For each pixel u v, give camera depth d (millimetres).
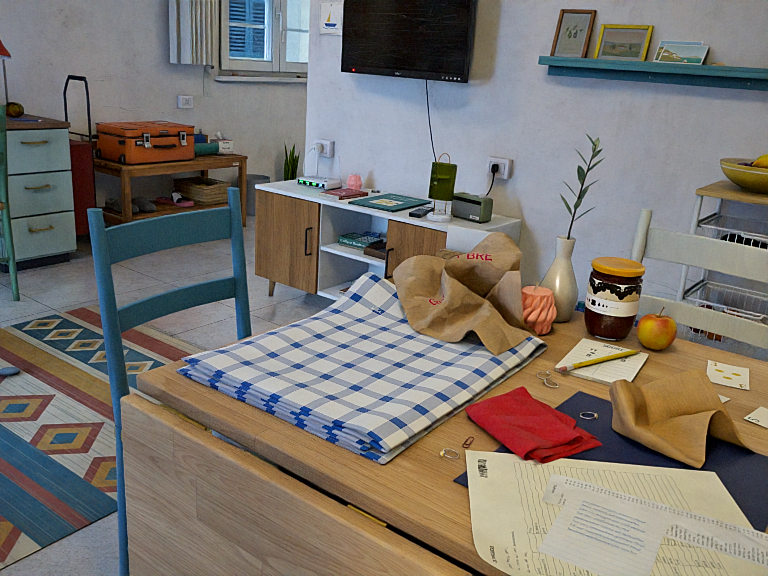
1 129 3045
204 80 4947
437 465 787
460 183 3180
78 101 4280
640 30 2577
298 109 5728
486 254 1195
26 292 3418
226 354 987
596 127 2757
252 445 829
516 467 788
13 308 3209
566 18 2727
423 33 2970
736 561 658
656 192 2669
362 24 3195
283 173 5766
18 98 4003
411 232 2894
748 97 2419
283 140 5679
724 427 853
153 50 4592
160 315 1483
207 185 4971
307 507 751
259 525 810
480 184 3119
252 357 992
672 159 2610
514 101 2942
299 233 3285
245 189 4880
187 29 4528
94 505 1889
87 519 1832
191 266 3988
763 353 2556
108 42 4341
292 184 3464
